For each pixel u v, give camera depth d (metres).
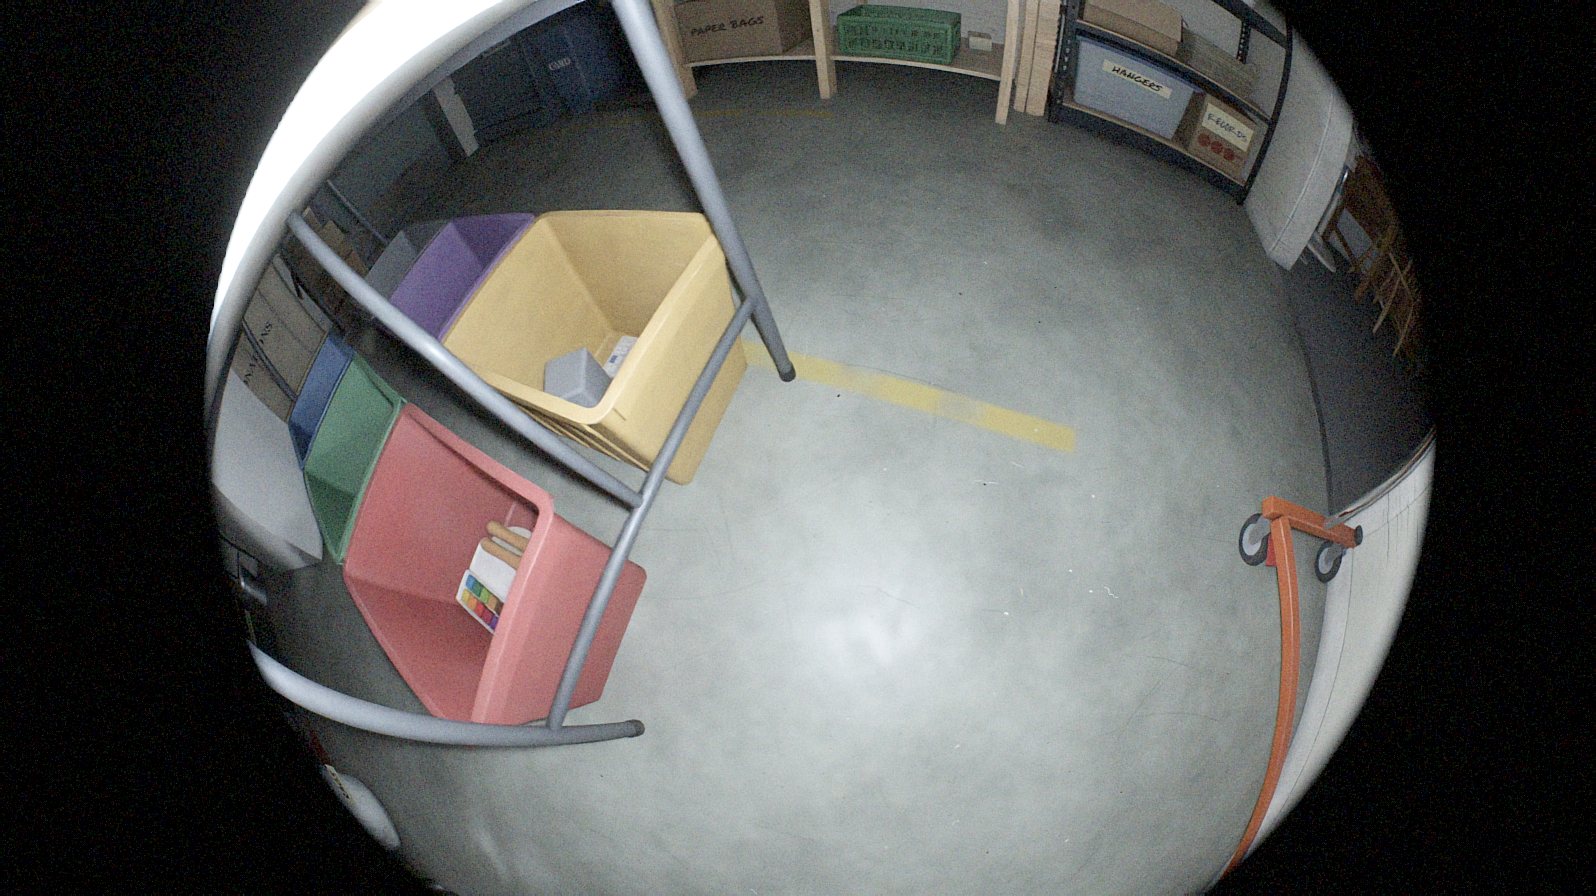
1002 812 0.429
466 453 0.421
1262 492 0.587
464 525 0.613
